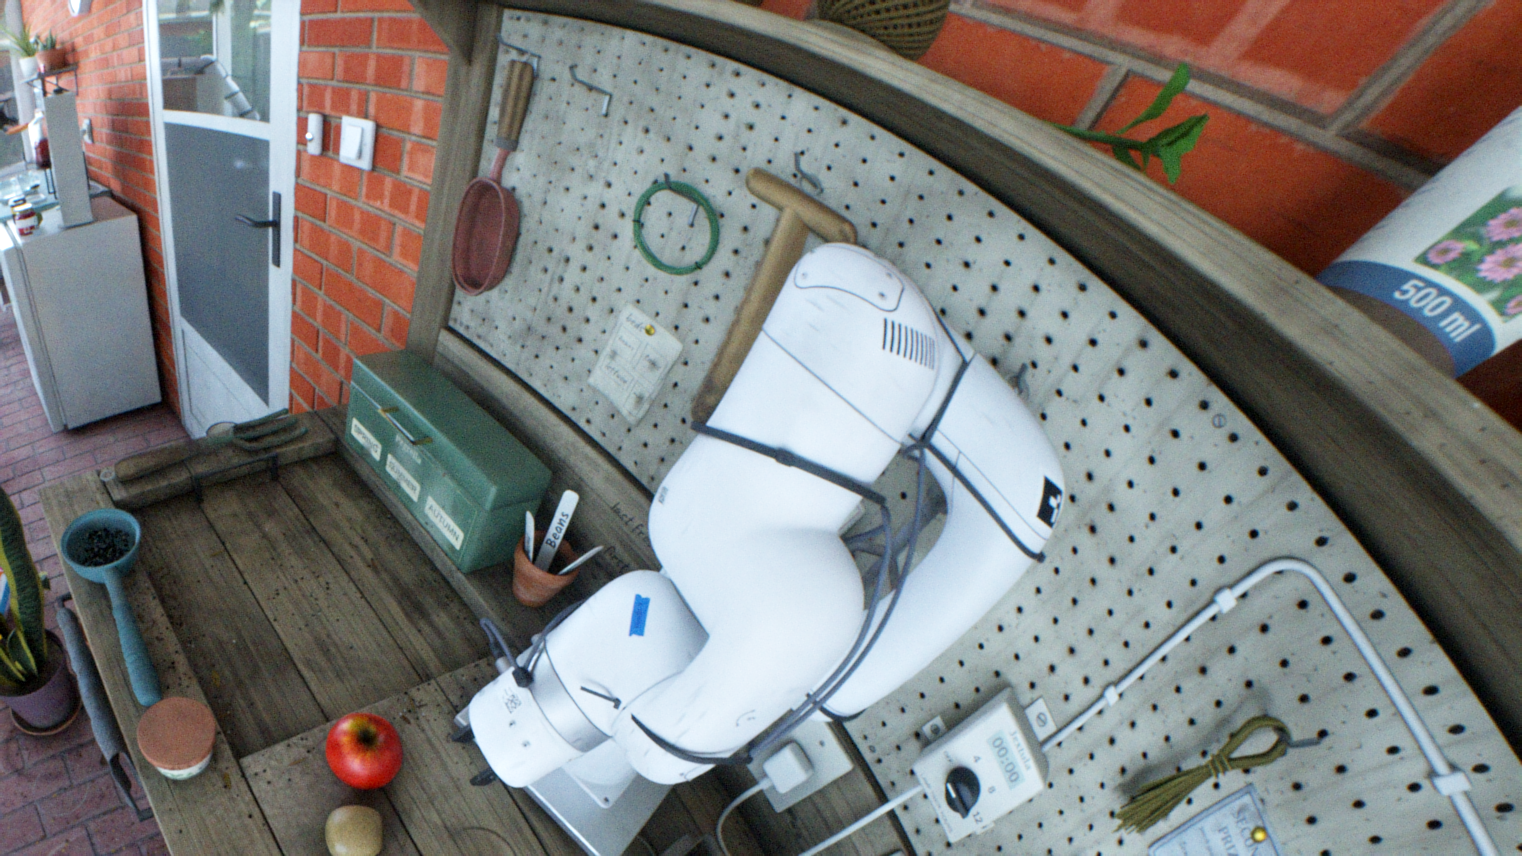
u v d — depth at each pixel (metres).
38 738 1.543
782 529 0.185
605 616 0.301
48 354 1.781
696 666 0.238
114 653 0.599
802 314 0.130
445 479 0.602
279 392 1.272
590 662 0.307
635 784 0.531
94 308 1.702
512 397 0.601
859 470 0.151
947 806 0.278
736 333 0.305
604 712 0.312
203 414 1.894
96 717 0.663
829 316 0.118
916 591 0.200
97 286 1.632
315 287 0.915
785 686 0.209
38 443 2.120
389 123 0.521
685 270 0.315
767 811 0.499
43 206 1.570
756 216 0.236
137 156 1.271
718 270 0.303
